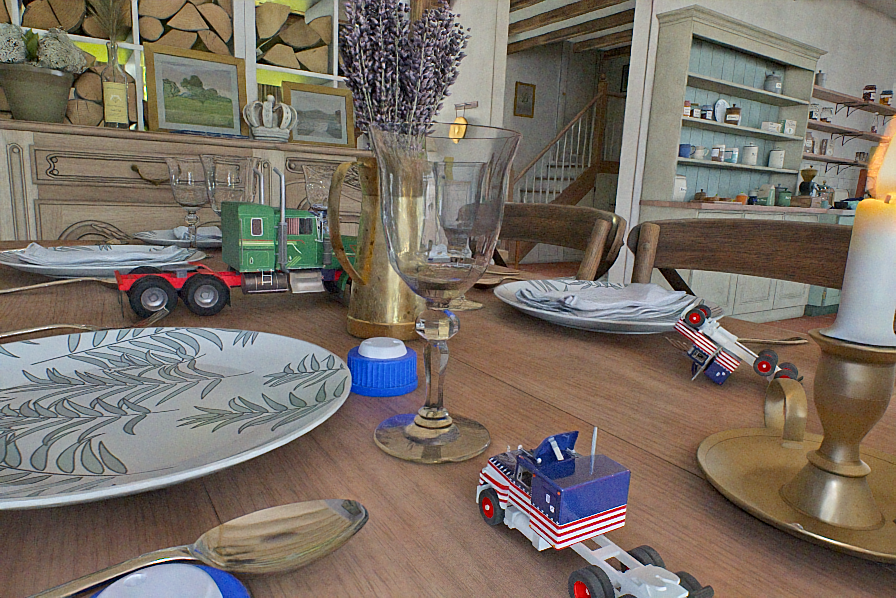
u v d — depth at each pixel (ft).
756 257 3.103
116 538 0.764
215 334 1.523
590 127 29.587
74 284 2.450
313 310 2.179
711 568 0.762
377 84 1.644
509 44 24.367
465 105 18.703
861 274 0.837
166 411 1.121
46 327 1.621
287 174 6.850
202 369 1.375
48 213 5.612
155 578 0.536
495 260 4.852
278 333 1.827
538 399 1.355
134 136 5.895
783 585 0.735
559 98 28.024
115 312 1.995
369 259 1.776
